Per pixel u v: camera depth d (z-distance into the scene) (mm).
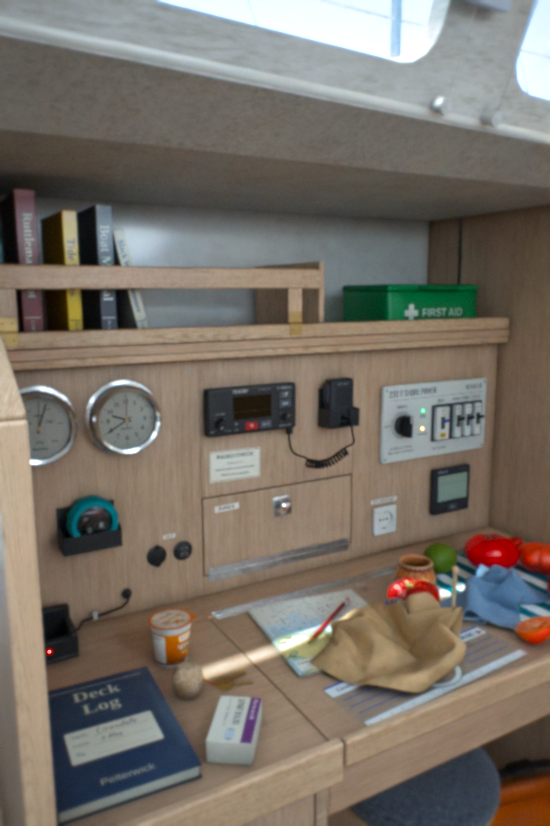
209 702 926
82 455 1101
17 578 545
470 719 964
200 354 1146
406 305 1394
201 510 1226
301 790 788
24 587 549
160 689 957
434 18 807
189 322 1425
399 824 1136
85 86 677
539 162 1047
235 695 942
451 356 1475
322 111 795
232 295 1465
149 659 1036
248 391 1214
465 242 1603
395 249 1666
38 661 564
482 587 1209
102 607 1158
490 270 1544
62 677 989
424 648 1001
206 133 806
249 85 719
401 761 905
